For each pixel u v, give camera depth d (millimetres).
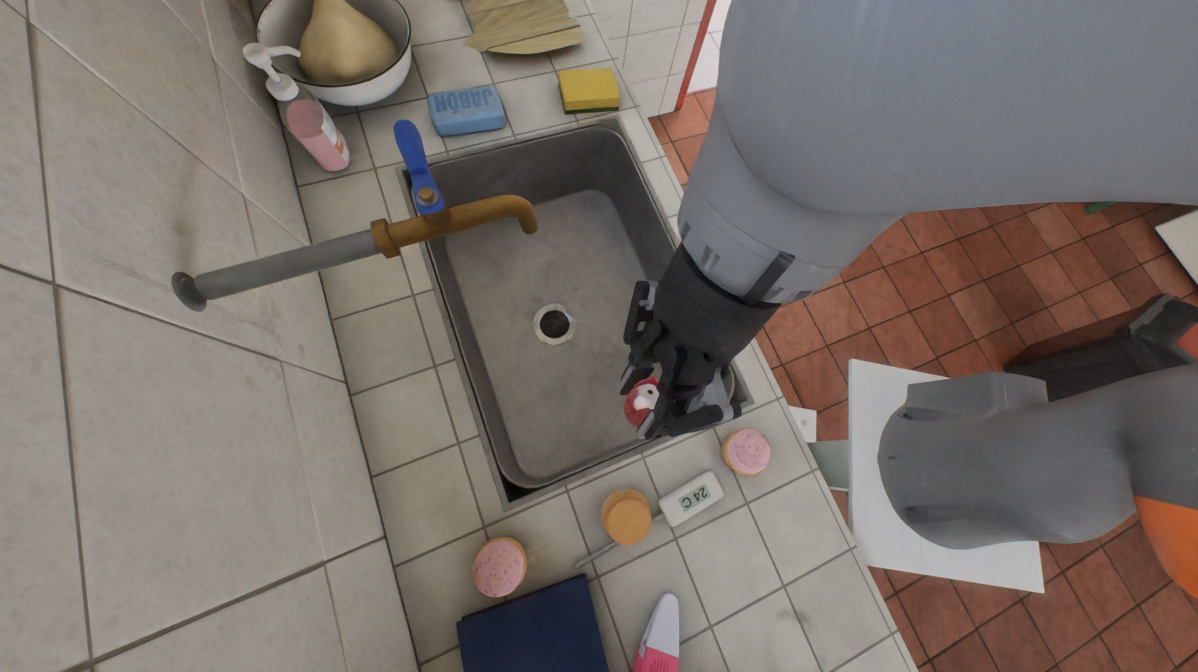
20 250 234
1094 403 490
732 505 587
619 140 742
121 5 391
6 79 261
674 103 1832
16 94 264
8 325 216
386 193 652
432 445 560
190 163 409
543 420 761
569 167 811
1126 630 1487
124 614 222
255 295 437
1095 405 488
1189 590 390
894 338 1698
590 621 511
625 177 783
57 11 317
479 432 571
